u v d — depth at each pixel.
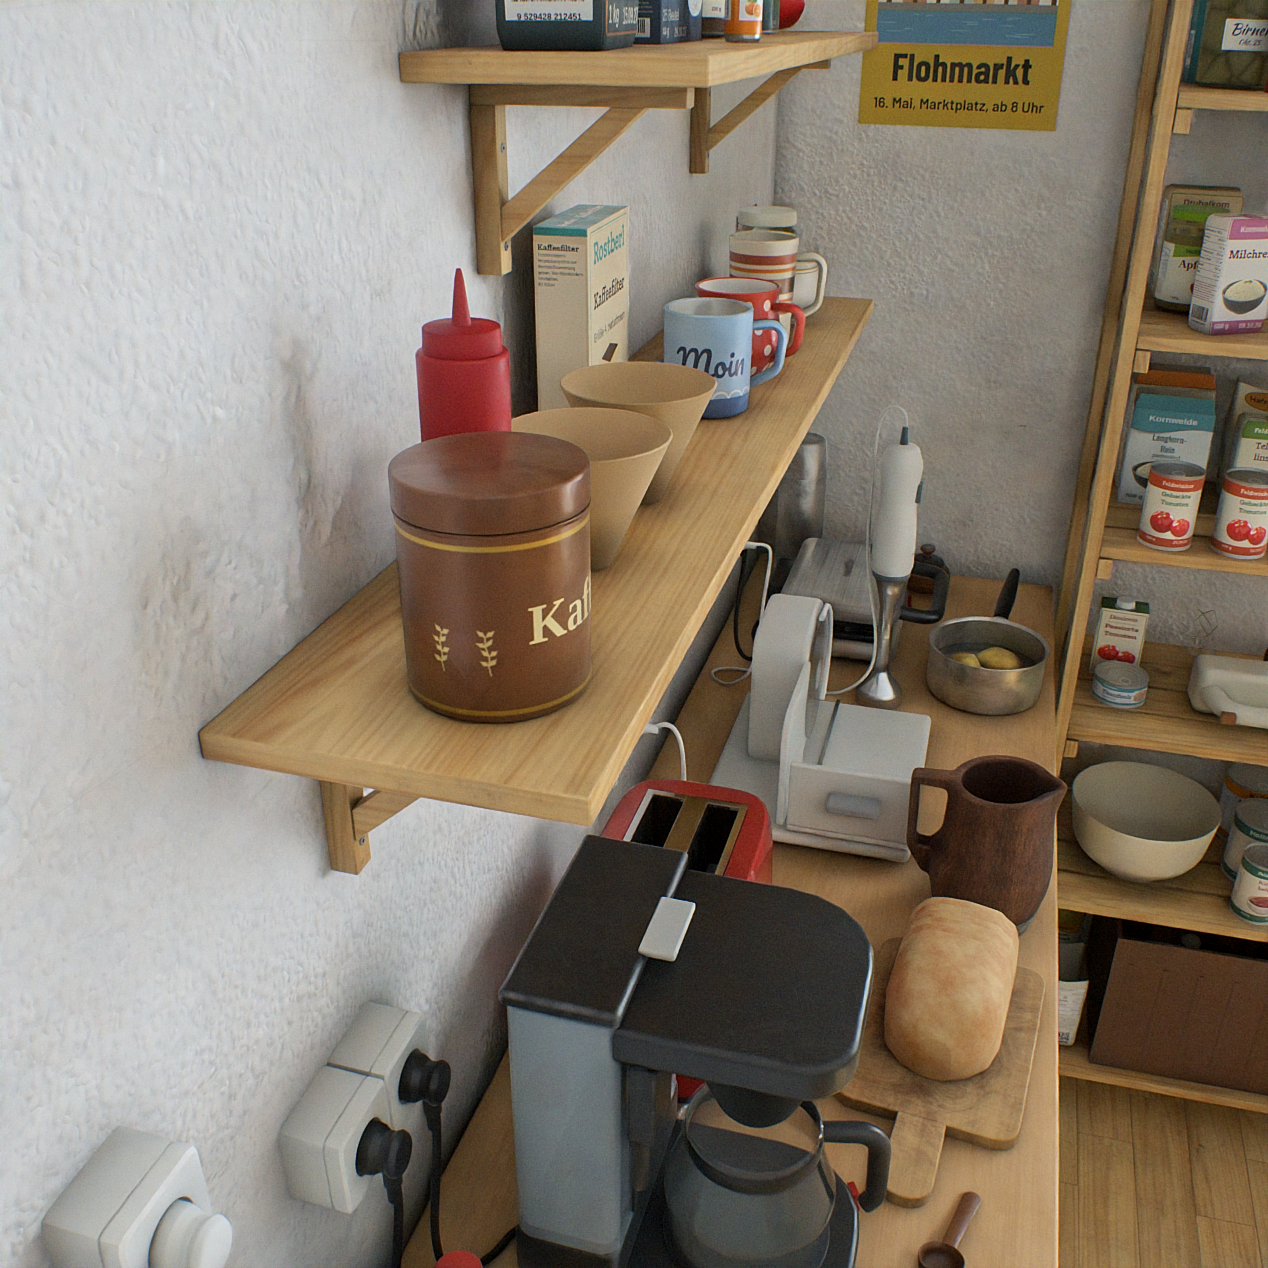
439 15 0.825
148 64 0.557
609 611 0.798
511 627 0.647
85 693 0.575
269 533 0.711
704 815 1.248
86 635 0.570
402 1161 0.831
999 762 1.364
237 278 0.648
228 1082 0.742
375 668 0.729
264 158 0.656
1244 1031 2.088
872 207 2.015
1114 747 2.308
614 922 0.881
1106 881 2.090
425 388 0.732
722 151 1.661
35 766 0.548
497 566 0.631
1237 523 1.722
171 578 0.627
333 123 0.717
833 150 1.994
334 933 0.854
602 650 0.750
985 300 2.030
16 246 0.497
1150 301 1.835
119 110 0.544
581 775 0.630
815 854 1.497
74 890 0.584
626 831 1.322
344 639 0.762
